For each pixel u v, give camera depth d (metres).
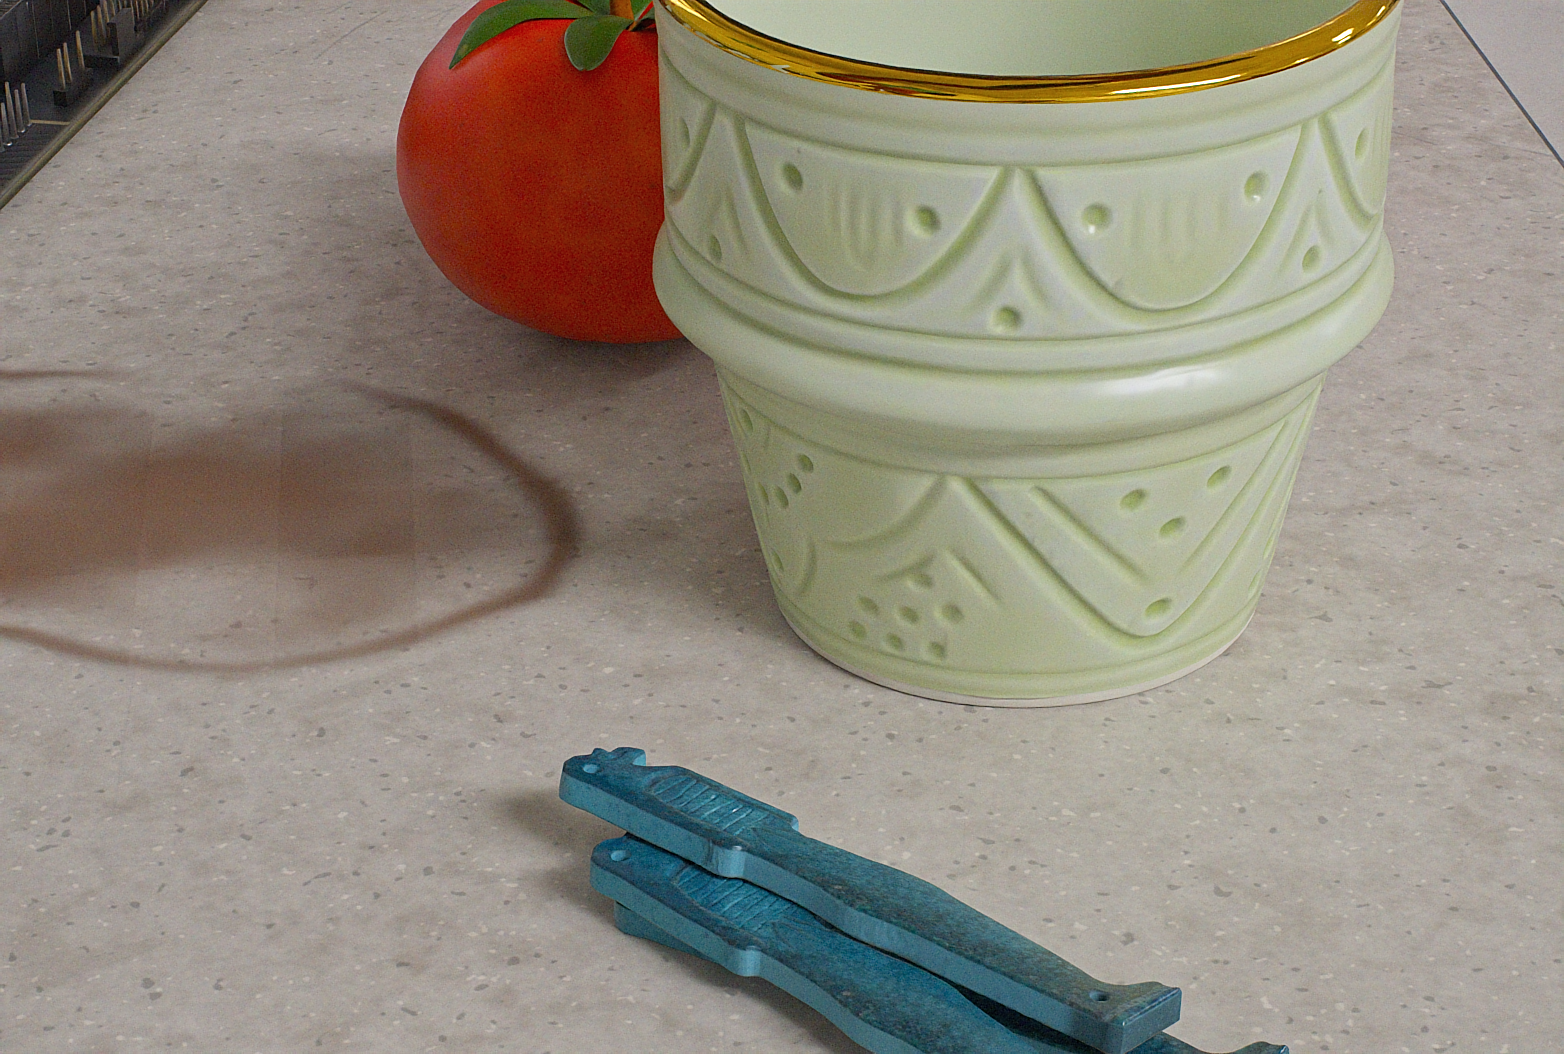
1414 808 0.383
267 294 0.500
